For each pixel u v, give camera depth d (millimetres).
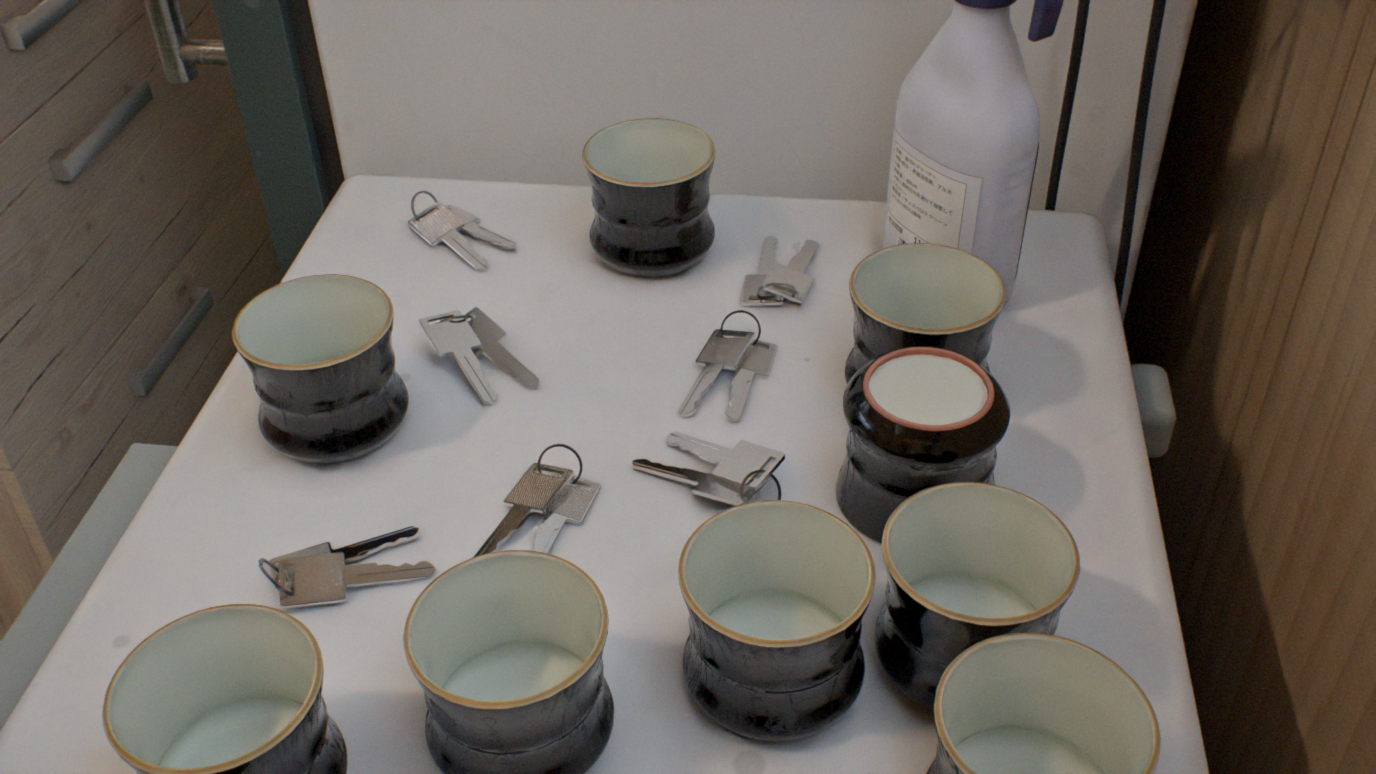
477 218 869
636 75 891
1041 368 746
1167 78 845
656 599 622
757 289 802
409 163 957
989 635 524
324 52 910
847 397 633
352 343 724
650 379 745
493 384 744
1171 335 1032
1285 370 762
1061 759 543
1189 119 1023
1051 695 524
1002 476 681
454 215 857
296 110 942
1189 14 819
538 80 903
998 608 605
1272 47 829
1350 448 659
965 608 606
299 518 667
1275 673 745
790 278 802
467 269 830
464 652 565
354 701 581
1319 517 694
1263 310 810
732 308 794
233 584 634
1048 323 777
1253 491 805
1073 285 805
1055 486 674
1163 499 1022
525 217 874
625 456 697
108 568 646
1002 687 524
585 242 850
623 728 568
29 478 1404
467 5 876
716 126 907
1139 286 1157
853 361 716
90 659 602
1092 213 911
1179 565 962
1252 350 826
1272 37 830
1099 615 610
